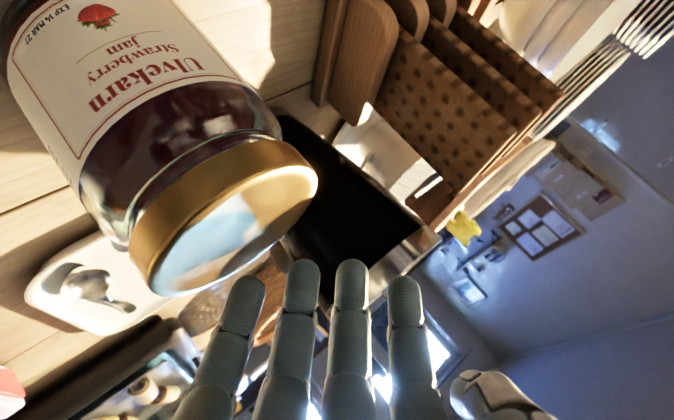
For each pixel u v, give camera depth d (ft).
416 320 0.466
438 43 0.762
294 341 0.427
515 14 1.124
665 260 10.362
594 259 11.961
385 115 0.863
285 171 0.374
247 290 0.415
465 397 0.338
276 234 0.508
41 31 0.378
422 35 0.756
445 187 3.373
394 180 1.071
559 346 14.792
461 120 0.705
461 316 19.096
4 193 0.569
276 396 0.364
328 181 0.738
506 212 13.615
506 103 0.715
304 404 0.374
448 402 16.589
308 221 0.721
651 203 9.922
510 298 15.744
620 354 11.322
